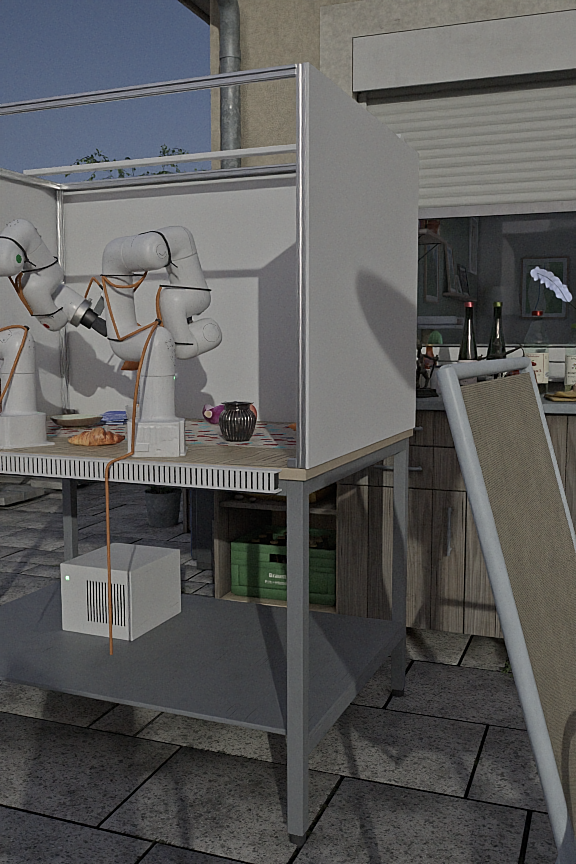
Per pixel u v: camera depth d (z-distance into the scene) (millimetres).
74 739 2243
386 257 2109
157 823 1852
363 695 2519
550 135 3098
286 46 3322
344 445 1865
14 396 2010
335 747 2200
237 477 1693
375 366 2059
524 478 1163
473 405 1003
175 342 1930
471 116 3195
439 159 3246
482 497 940
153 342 1848
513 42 3029
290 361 2580
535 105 3109
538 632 1035
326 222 1703
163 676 2083
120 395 2826
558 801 936
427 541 2760
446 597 2757
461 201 3230
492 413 1080
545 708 978
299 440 1667
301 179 1615
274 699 1949
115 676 2083
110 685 2028
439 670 2712
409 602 2803
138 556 2469
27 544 4382
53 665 2153
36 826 1841
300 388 1659
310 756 2153
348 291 1848
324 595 2989
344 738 2249
